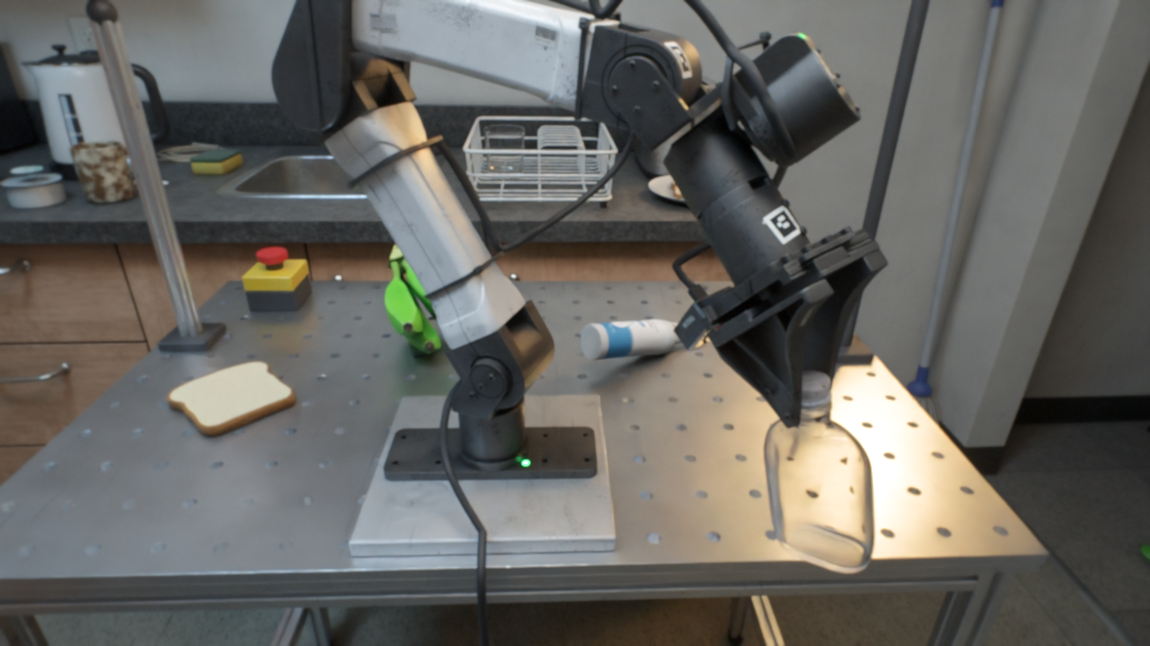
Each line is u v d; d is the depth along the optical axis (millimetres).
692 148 435
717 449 694
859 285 423
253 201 1212
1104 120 1528
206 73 1566
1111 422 2254
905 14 1626
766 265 422
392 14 461
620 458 677
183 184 1302
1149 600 1584
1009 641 1473
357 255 1193
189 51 1542
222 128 1604
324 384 788
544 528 563
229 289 1024
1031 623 1517
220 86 1581
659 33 444
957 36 1659
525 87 454
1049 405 2212
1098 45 1465
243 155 1530
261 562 544
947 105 1735
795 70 398
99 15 688
